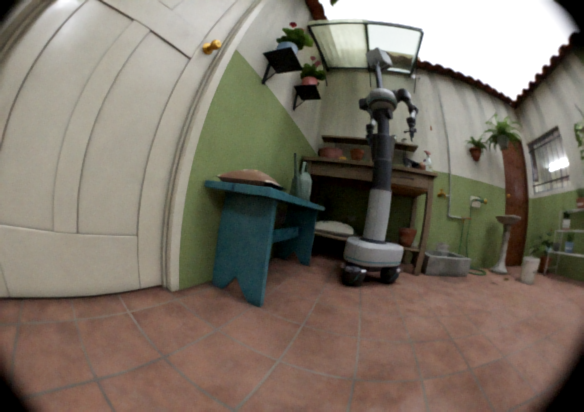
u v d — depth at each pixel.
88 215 0.258
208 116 0.578
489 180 1.110
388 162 0.999
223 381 0.202
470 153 1.270
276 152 1.120
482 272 0.862
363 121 1.880
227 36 0.564
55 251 0.127
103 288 0.271
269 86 0.907
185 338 0.302
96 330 0.134
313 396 0.188
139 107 0.361
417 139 1.602
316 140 1.952
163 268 0.502
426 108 1.553
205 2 0.358
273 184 0.583
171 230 0.510
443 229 1.388
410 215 1.523
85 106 0.182
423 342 0.311
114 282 0.317
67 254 0.169
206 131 0.587
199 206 0.616
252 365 0.277
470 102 1.218
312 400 0.176
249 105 0.785
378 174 1.019
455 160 1.376
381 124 1.048
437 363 0.183
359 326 0.486
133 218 0.412
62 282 0.125
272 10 0.704
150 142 0.435
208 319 0.423
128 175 0.382
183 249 0.556
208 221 0.668
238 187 0.550
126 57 0.234
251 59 0.705
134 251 0.407
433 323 0.404
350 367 0.280
